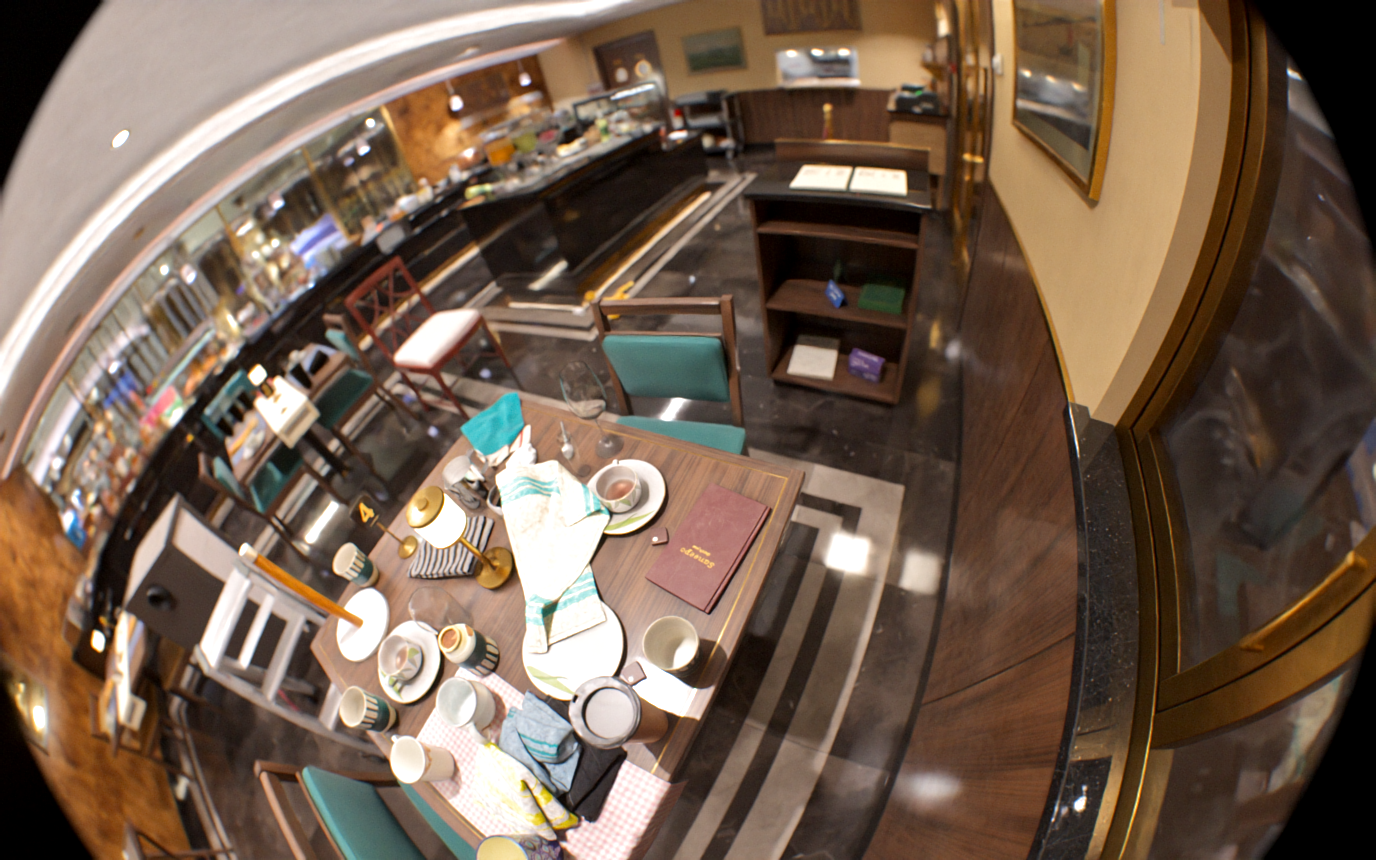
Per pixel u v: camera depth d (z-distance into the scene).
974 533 1.029
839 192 1.212
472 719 0.530
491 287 3.711
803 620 1.302
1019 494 0.749
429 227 4.215
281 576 0.558
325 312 3.384
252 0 0.464
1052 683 0.378
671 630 0.608
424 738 0.572
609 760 0.505
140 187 0.874
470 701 0.604
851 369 1.847
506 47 3.922
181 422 2.130
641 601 0.701
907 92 2.702
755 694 1.176
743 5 3.722
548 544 0.785
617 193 3.080
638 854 0.455
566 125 5.875
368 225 3.746
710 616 0.660
